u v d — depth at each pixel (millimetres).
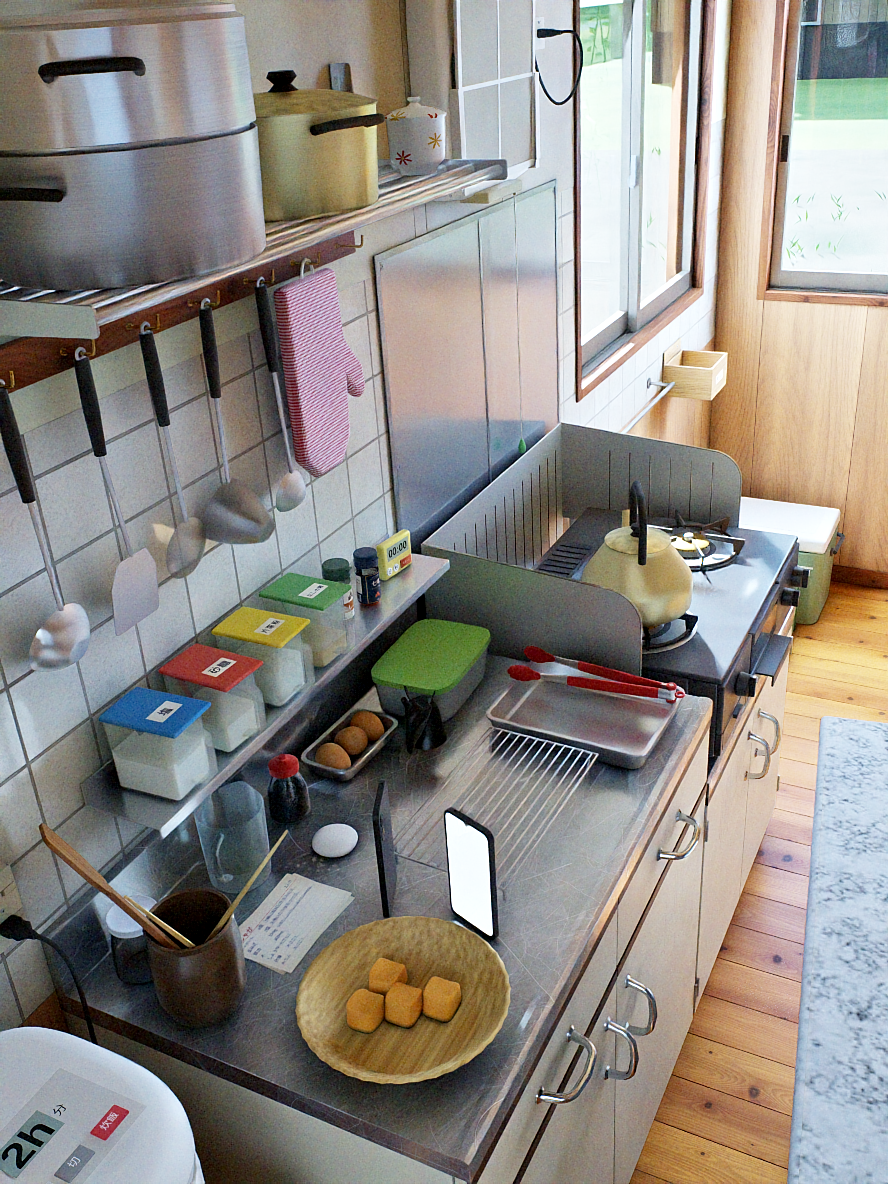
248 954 1399
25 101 902
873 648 3447
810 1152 1076
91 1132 999
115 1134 998
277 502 1545
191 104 937
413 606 2015
